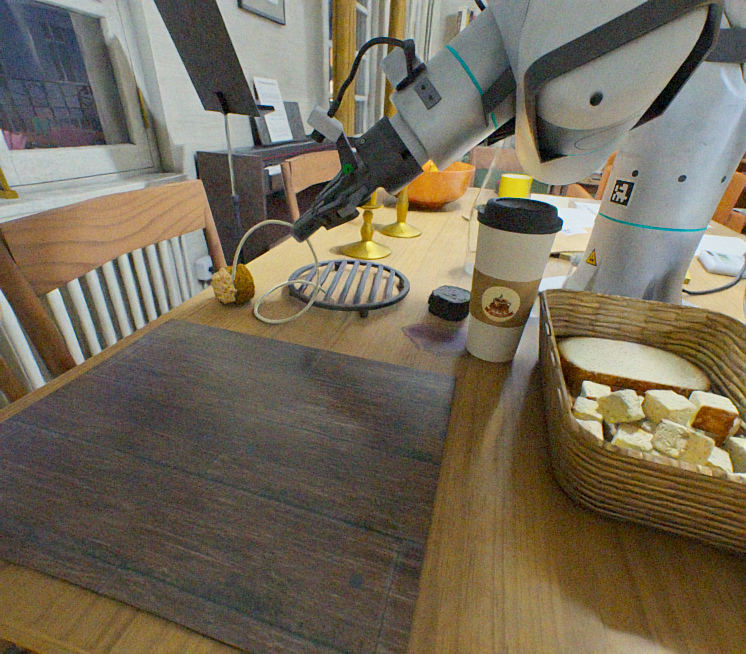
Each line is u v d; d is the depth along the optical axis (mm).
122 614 217
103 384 382
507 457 326
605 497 264
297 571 238
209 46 1057
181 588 227
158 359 422
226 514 268
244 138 1997
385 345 470
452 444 336
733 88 415
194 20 1040
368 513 274
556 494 296
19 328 1028
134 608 220
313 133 435
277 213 2320
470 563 248
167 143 1555
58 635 210
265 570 238
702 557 261
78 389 374
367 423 352
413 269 692
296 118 2312
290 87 2332
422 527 266
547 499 292
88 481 287
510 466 318
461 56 378
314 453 319
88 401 360
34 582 231
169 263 1478
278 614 218
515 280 393
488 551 256
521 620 222
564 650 212
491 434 349
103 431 329
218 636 208
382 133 422
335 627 214
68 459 303
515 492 296
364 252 730
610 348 425
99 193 1261
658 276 510
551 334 356
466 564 248
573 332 460
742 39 393
